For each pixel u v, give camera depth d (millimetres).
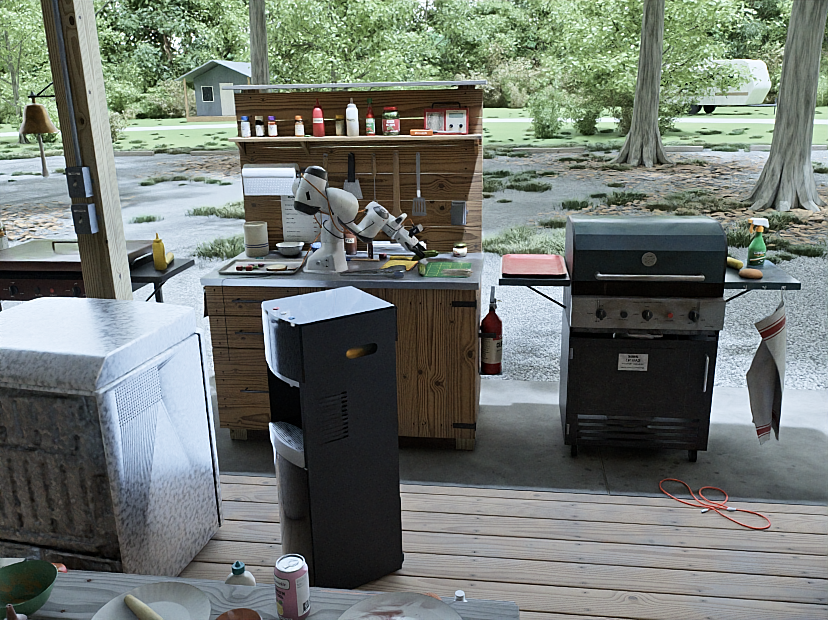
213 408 4200
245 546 2919
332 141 3816
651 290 3248
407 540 2938
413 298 3375
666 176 14129
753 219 3440
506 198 11897
